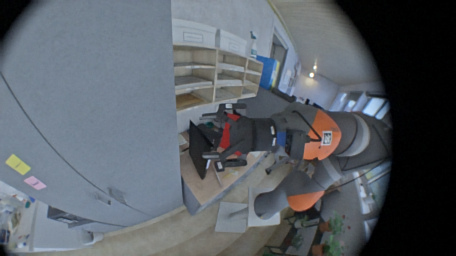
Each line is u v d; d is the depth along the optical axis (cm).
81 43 7.6
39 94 7.0
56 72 7.7
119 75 16.9
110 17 7.0
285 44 81.1
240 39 37.6
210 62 46.6
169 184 60.8
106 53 12.1
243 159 21.5
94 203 37.2
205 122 109.6
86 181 27.6
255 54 53.1
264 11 32.7
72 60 8.6
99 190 34.1
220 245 83.2
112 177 34.0
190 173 70.0
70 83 11.1
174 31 26.4
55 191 19.7
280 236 68.3
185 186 72.5
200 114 98.6
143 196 55.7
